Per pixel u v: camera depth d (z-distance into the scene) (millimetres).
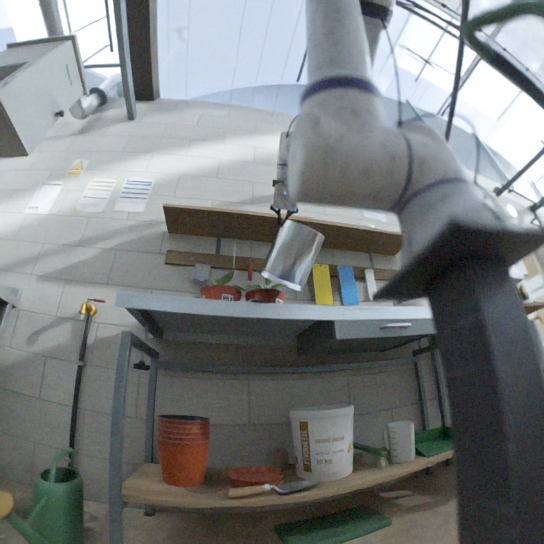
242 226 1363
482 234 246
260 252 1462
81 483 489
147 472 673
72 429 770
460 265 294
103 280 1166
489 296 263
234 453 926
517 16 156
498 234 246
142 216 1403
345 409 792
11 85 381
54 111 588
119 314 1108
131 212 1399
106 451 791
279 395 1100
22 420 723
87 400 875
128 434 858
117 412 556
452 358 292
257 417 1029
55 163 1448
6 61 423
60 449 726
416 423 1136
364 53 371
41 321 971
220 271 1349
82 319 1043
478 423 221
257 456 938
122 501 452
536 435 173
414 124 410
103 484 712
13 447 647
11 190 1253
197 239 1412
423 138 375
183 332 1130
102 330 1048
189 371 1066
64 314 1026
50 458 690
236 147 1885
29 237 1149
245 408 1039
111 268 1207
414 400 1204
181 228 1356
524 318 250
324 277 1413
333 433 742
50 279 1082
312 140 331
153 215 1424
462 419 249
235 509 793
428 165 356
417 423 1137
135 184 1505
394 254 1671
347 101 342
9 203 1206
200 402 1009
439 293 335
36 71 448
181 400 994
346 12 362
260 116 2196
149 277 1238
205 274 1260
